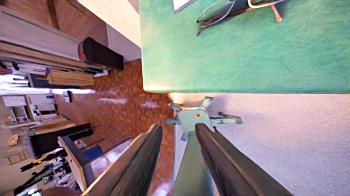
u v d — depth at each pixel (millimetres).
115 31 1293
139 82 1218
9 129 3782
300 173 570
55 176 5753
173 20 165
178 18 160
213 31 136
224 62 136
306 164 550
